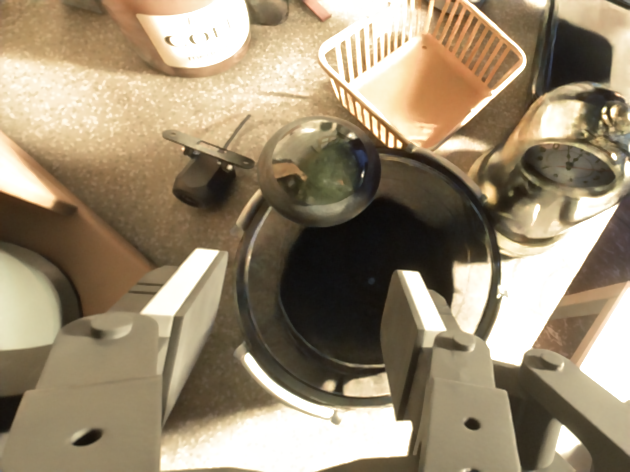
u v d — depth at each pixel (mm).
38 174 298
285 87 442
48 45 386
